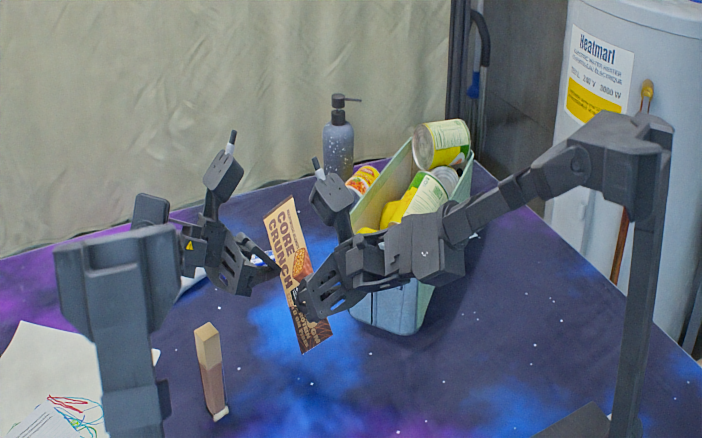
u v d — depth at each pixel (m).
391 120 1.558
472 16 2.145
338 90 1.458
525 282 1.176
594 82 1.246
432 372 0.986
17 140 1.159
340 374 0.982
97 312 0.393
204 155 1.381
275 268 0.878
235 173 0.777
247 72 1.342
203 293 1.141
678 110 1.145
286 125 1.438
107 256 0.415
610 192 0.475
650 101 1.131
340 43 1.414
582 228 1.342
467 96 2.428
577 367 0.989
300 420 0.905
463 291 1.154
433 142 1.188
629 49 1.153
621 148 0.458
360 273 0.761
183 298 1.127
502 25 2.259
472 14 2.145
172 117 1.303
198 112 1.334
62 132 1.200
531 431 0.884
